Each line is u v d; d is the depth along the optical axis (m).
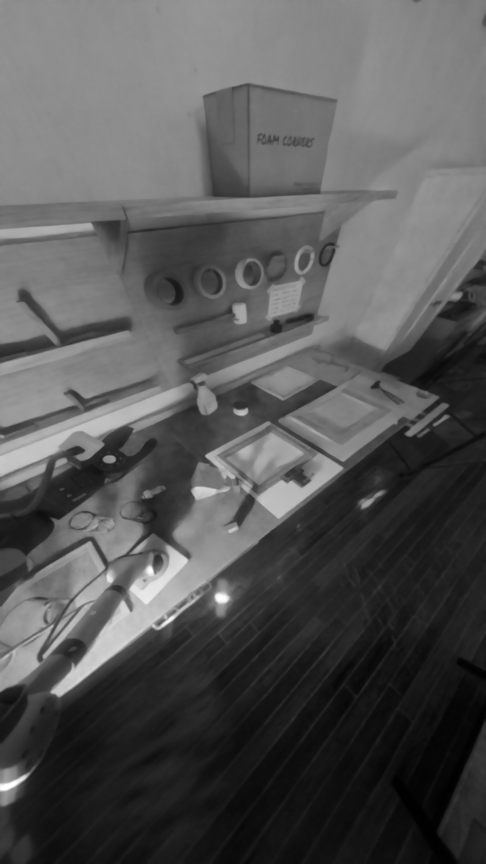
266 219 0.737
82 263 0.557
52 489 0.321
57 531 0.759
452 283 1.486
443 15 0.635
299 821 0.827
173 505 0.816
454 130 0.936
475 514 1.574
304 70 0.552
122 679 1.069
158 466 0.928
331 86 0.604
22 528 0.282
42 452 0.894
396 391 1.239
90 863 0.780
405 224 1.165
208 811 0.842
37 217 0.366
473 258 1.386
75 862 0.781
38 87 0.381
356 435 1.022
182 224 0.631
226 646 1.140
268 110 0.451
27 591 0.648
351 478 1.773
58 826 0.825
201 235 0.662
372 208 0.979
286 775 0.891
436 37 0.663
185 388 1.103
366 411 1.134
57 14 0.350
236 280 0.790
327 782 0.880
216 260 0.738
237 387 1.278
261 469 0.907
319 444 0.996
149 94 0.449
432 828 0.710
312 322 1.138
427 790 0.866
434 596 1.268
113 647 0.568
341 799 0.856
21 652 0.564
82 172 0.470
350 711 0.997
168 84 0.454
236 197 0.555
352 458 0.945
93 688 1.050
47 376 0.693
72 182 0.471
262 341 1.019
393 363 2.292
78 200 0.493
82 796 0.865
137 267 0.628
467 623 1.189
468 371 2.733
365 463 1.865
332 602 1.254
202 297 0.801
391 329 1.539
